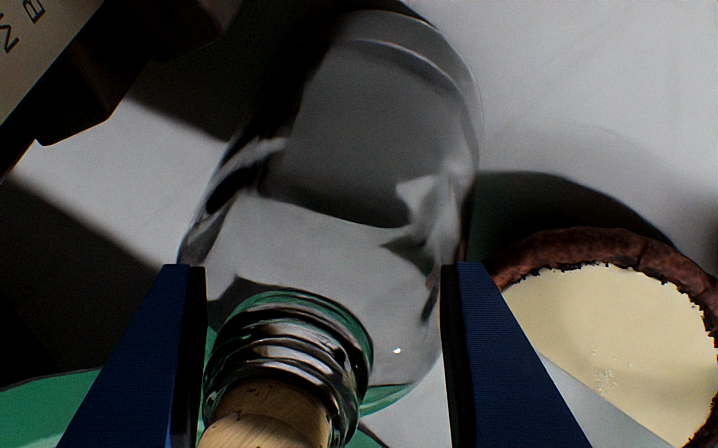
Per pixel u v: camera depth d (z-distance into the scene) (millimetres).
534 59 246
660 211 257
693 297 250
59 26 198
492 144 255
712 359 256
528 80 248
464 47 247
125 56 217
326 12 247
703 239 258
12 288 286
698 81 244
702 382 258
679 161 251
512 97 250
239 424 165
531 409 164
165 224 273
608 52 243
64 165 270
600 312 254
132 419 162
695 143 249
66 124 208
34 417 213
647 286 250
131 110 262
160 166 267
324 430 170
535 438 159
